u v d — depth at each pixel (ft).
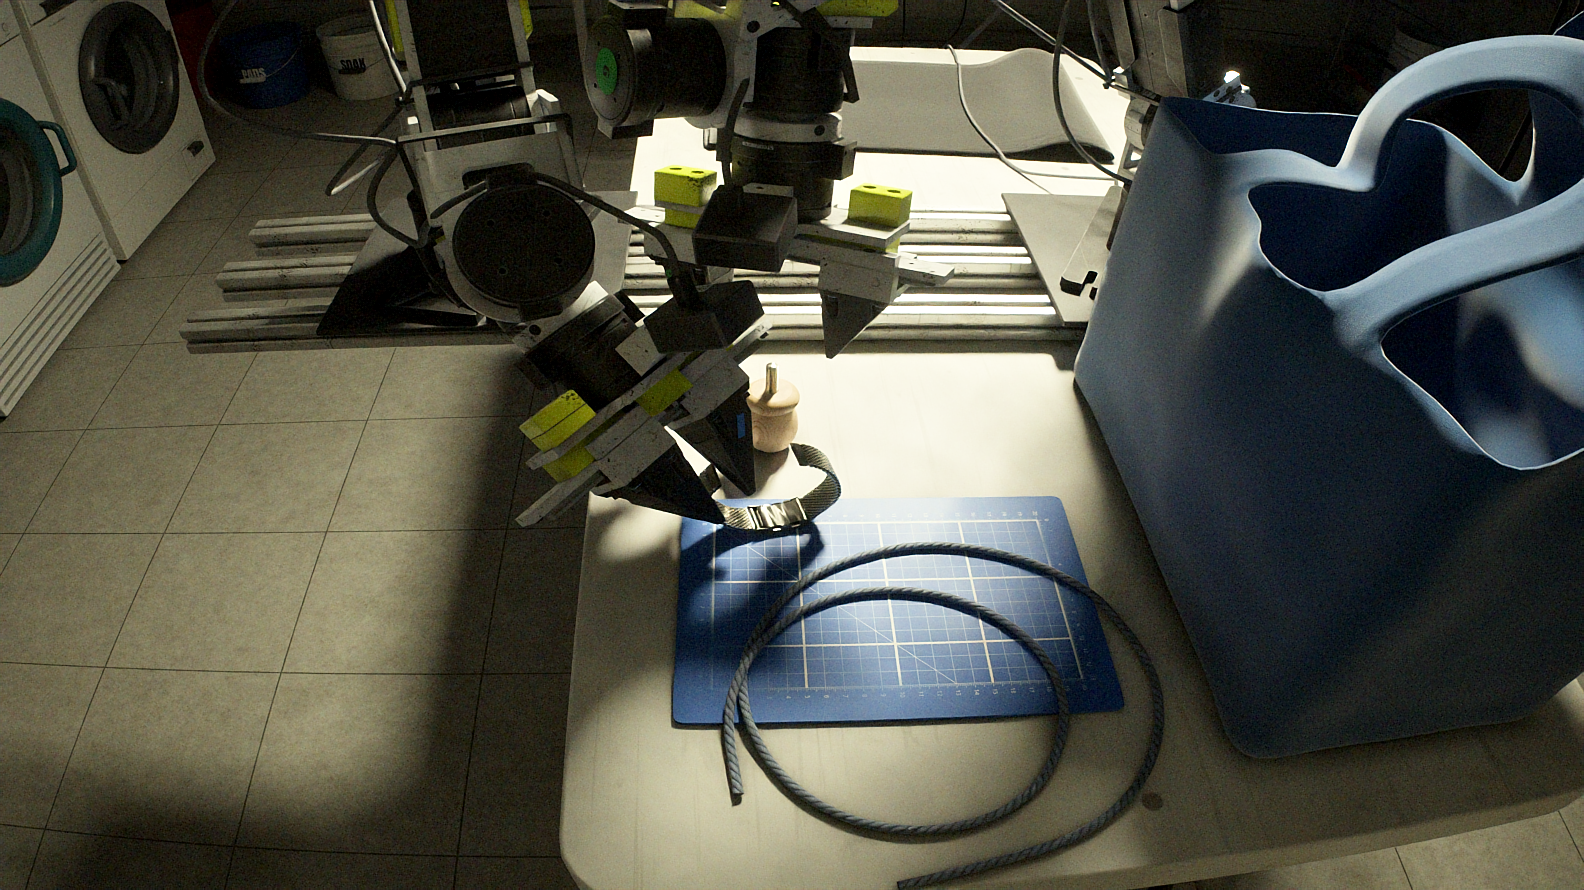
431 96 1.581
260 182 8.032
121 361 6.024
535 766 3.999
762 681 1.703
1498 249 1.181
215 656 4.304
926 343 2.496
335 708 4.146
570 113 9.127
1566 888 3.514
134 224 6.984
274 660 4.317
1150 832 1.500
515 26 1.562
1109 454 2.200
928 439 2.217
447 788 3.889
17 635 4.274
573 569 4.843
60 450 5.334
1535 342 1.664
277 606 4.561
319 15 10.189
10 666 4.127
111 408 5.649
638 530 1.978
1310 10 10.926
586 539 1.956
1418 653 1.357
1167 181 1.798
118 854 3.475
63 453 5.315
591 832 1.478
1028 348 2.497
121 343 6.180
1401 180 1.993
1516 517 1.146
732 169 1.725
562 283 1.389
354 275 2.471
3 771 3.686
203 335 2.326
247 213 7.591
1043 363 2.451
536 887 3.581
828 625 1.802
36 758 3.764
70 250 6.120
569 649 4.474
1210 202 1.632
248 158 8.431
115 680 4.141
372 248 2.576
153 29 6.714
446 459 5.409
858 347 2.473
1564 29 1.277
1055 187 3.212
